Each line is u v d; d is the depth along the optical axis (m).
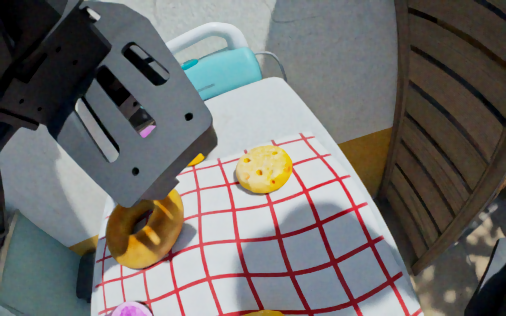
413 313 0.114
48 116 0.065
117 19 0.067
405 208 0.780
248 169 0.220
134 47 0.108
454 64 0.250
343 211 0.183
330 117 0.641
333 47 0.457
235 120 0.310
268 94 0.326
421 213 0.656
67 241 0.885
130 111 0.105
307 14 0.383
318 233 0.180
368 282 0.143
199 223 0.226
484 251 0.611
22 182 0.551
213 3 0.345
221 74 0.366
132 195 0.068
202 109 0.067
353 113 0.637
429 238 0.622
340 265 0.159
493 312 0.063
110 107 0.068
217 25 0.317
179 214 0.213
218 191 0.242
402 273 0.135
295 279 0.166
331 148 0.227
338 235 0.173
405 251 0.859
